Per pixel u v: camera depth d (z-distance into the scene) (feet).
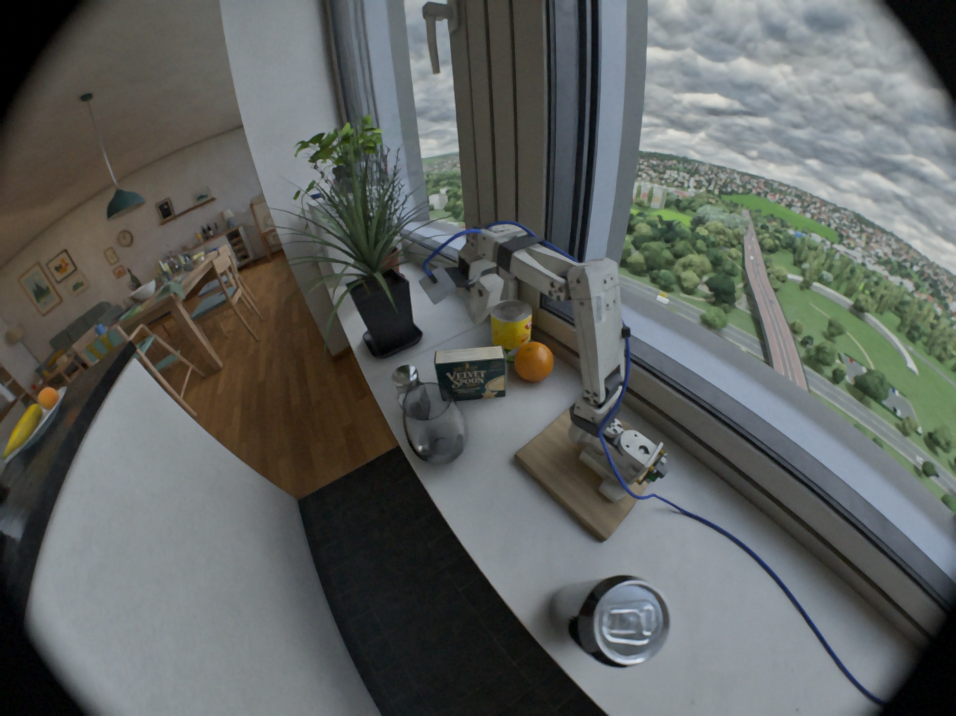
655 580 0.693
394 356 1.786
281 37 1.786
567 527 0.915
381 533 2.736
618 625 0.350
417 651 1.734
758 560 0.610
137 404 1.043
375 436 3.846
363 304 1.469
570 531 0.901
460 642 1.819
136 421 0.985
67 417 0.490
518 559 0.838
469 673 1.570
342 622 1.889
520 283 1.687
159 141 5.223
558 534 0.898
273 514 2.232
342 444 3.732
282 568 1.780
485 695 1.391
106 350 2.386
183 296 4.033
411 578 2.341
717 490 0.901
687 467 1.021
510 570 0.809
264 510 2.113
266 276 10.680
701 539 0.763
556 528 0.917
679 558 0.732
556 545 0.865
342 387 4.679
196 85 3.570
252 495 2.056
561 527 0.918
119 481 0.674
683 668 0.422
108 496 0.559
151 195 7.323
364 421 4.068
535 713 1.216
